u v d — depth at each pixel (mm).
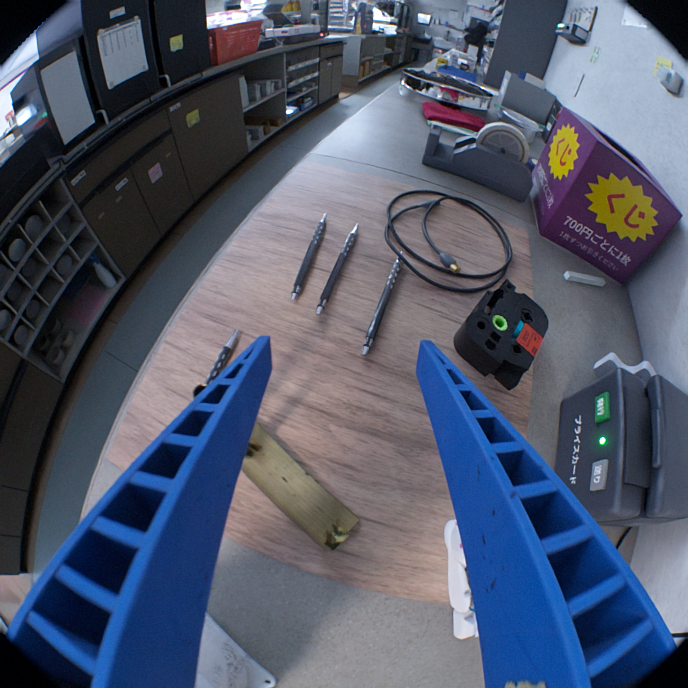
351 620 173
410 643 162
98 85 447
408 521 215
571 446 214
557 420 259
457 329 297
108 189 813
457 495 62
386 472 233
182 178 1210
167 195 1170
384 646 161
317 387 262
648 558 147
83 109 463
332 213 364
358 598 184
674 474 116
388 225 353
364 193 389
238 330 276
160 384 251
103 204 825
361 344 283
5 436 543
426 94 599
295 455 235
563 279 352
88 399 963
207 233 1394
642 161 290
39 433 747
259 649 152
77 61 277
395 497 224
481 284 328
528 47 692
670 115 144
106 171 755
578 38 338
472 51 1477
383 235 350
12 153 300
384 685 137
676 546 111
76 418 917
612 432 165
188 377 257
